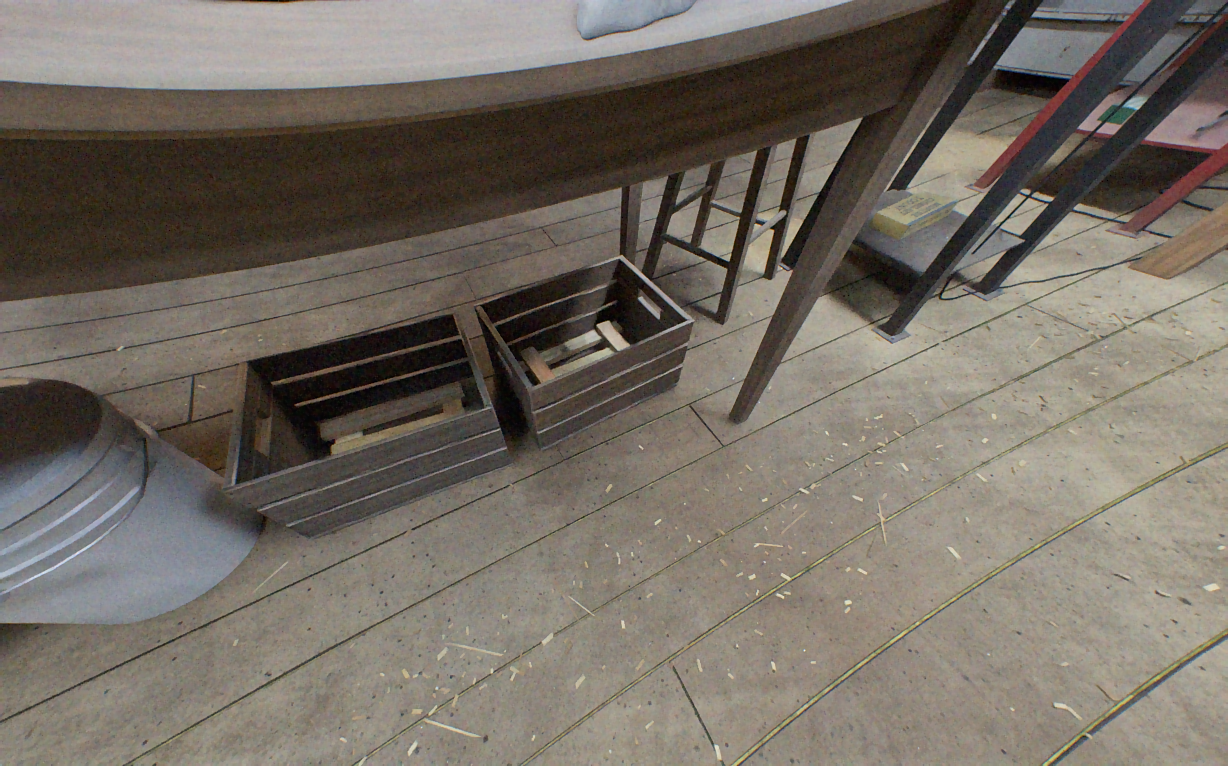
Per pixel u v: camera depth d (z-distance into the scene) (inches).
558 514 37.58
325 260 61.83
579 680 29.86
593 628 31.95
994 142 84.13
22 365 48.28
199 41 9.50
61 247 11.31
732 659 30.85
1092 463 41.57
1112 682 31.38
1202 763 29.45
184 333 51.79
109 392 46.20
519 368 34.99
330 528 35.69
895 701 29.82
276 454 34.14
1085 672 31.58
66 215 10.97
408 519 37.30
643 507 38.05
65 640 32.65
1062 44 89.82
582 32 11.18
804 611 32.89
